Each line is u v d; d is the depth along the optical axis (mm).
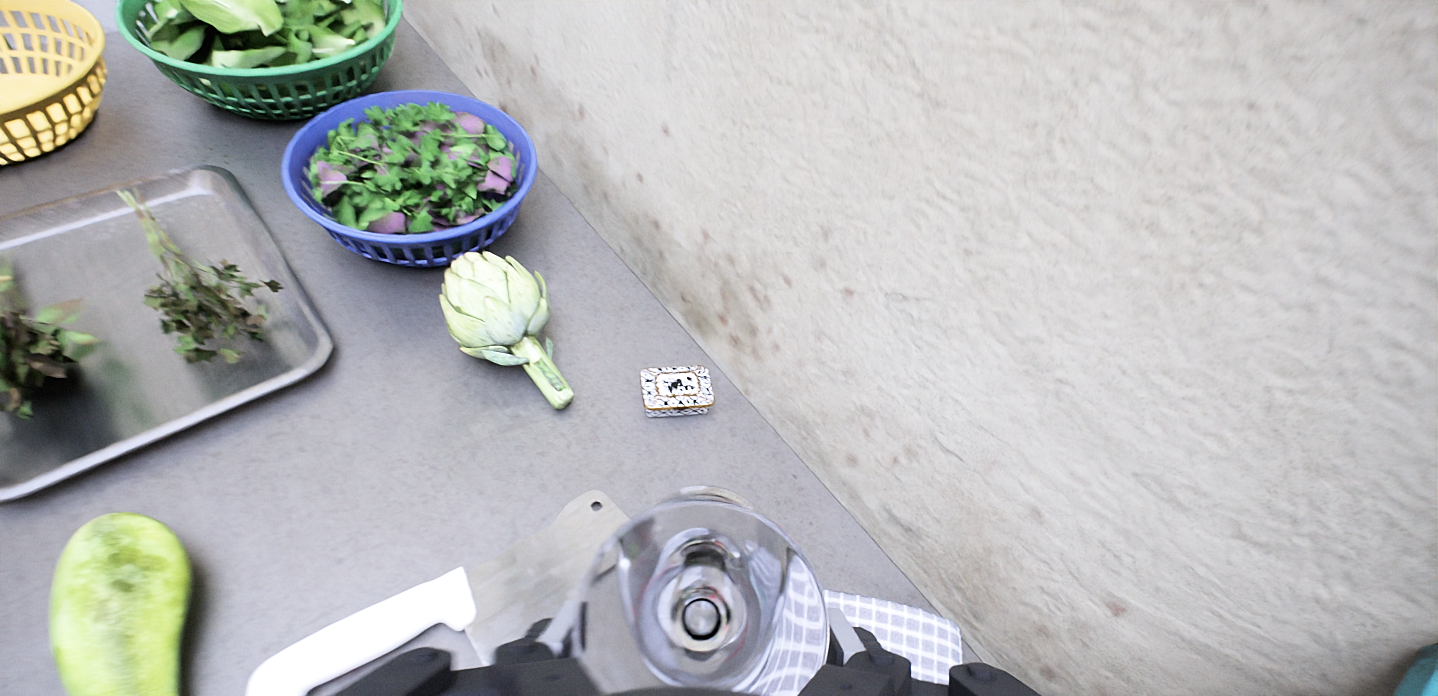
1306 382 325
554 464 621
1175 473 394
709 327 736
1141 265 362
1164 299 360
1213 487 380
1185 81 314
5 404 589
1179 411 378
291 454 595
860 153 479
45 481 535
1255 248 319
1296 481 346
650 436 651
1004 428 478
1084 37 339
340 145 727
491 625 522
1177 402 376
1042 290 413
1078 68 347
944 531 572
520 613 531
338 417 622
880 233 494
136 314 658
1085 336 403
